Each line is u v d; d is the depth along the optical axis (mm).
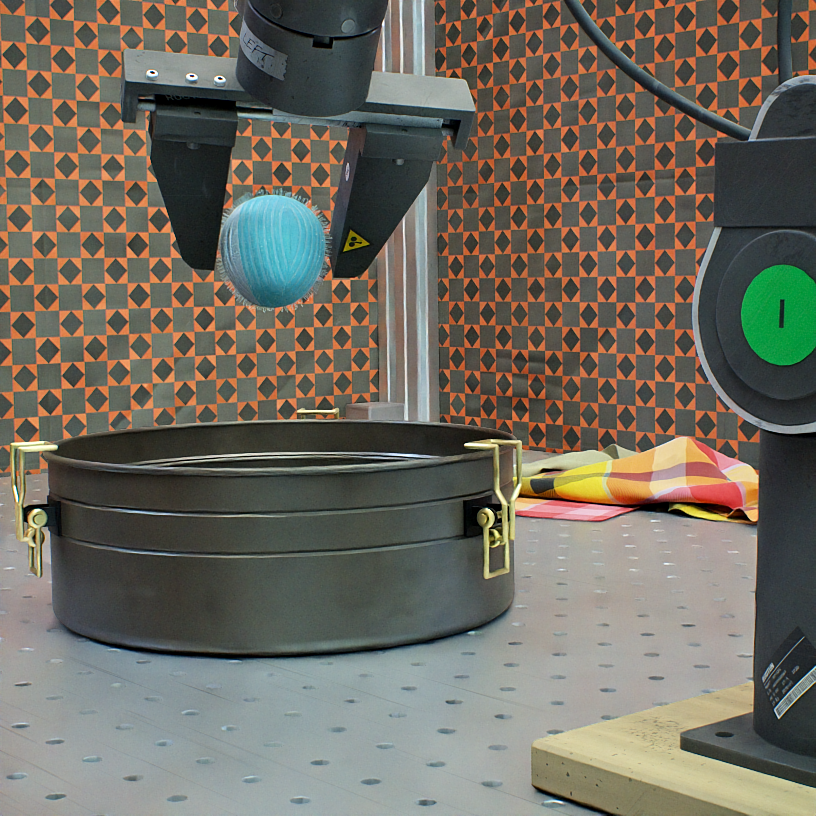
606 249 1277
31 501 1087
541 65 1320
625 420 1273
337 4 629
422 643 656
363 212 719
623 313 1267
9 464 1226
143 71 663
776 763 426
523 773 481
